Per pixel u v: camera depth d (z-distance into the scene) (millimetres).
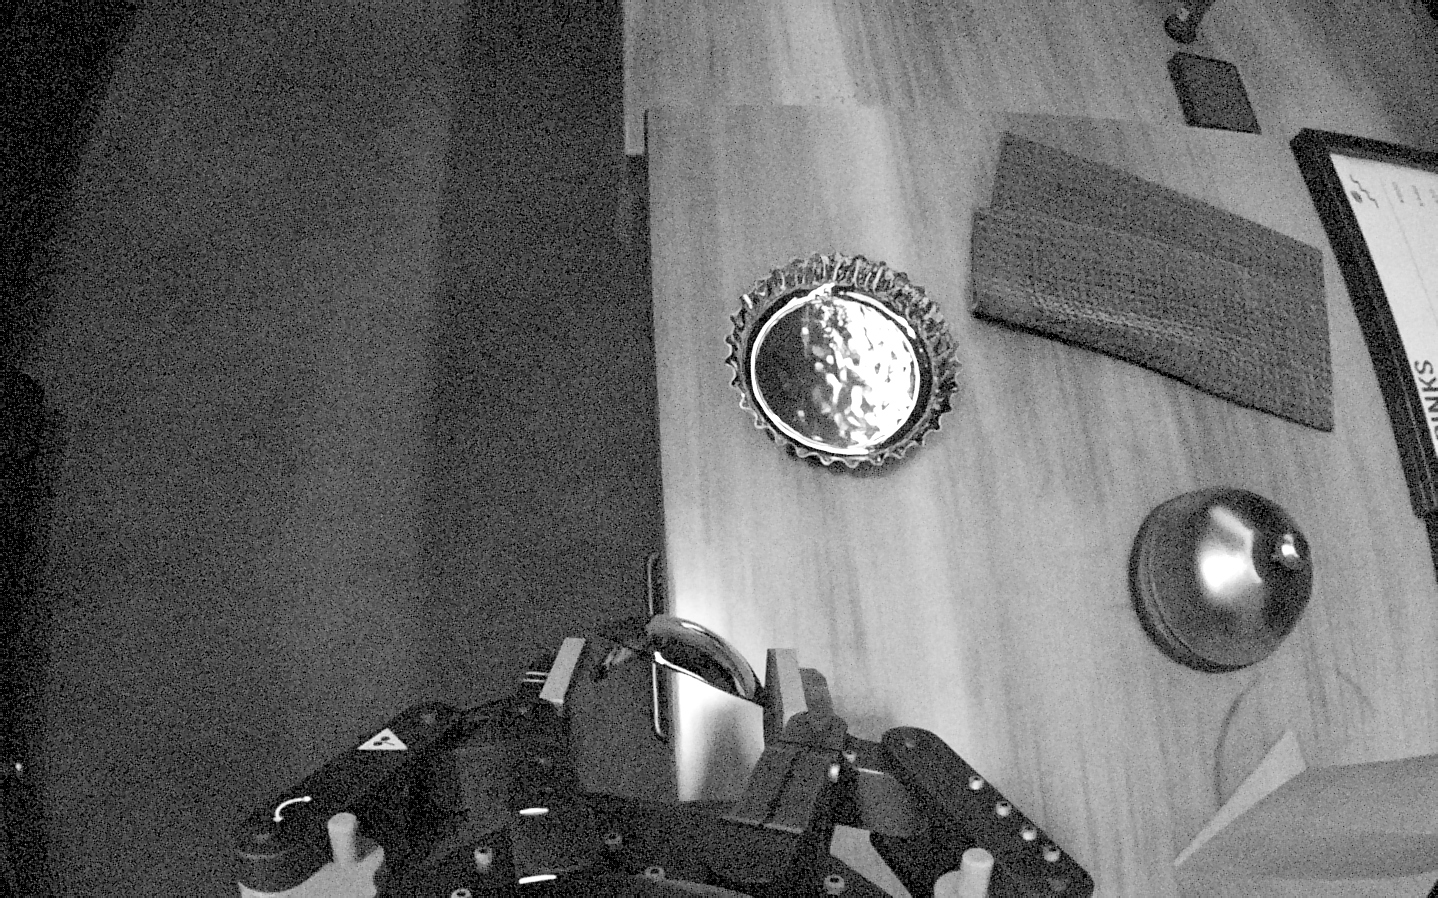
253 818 125
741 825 124
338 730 1191
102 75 1578
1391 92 549
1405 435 377
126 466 1299
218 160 1507
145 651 1203
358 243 1458
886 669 335
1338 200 413
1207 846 310
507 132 1552
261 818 125
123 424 1322
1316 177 427
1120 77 516
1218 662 324
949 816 141
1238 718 335
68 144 1513
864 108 427
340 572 1269
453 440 1349
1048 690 336
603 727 1220
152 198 1473
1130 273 397
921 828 164
